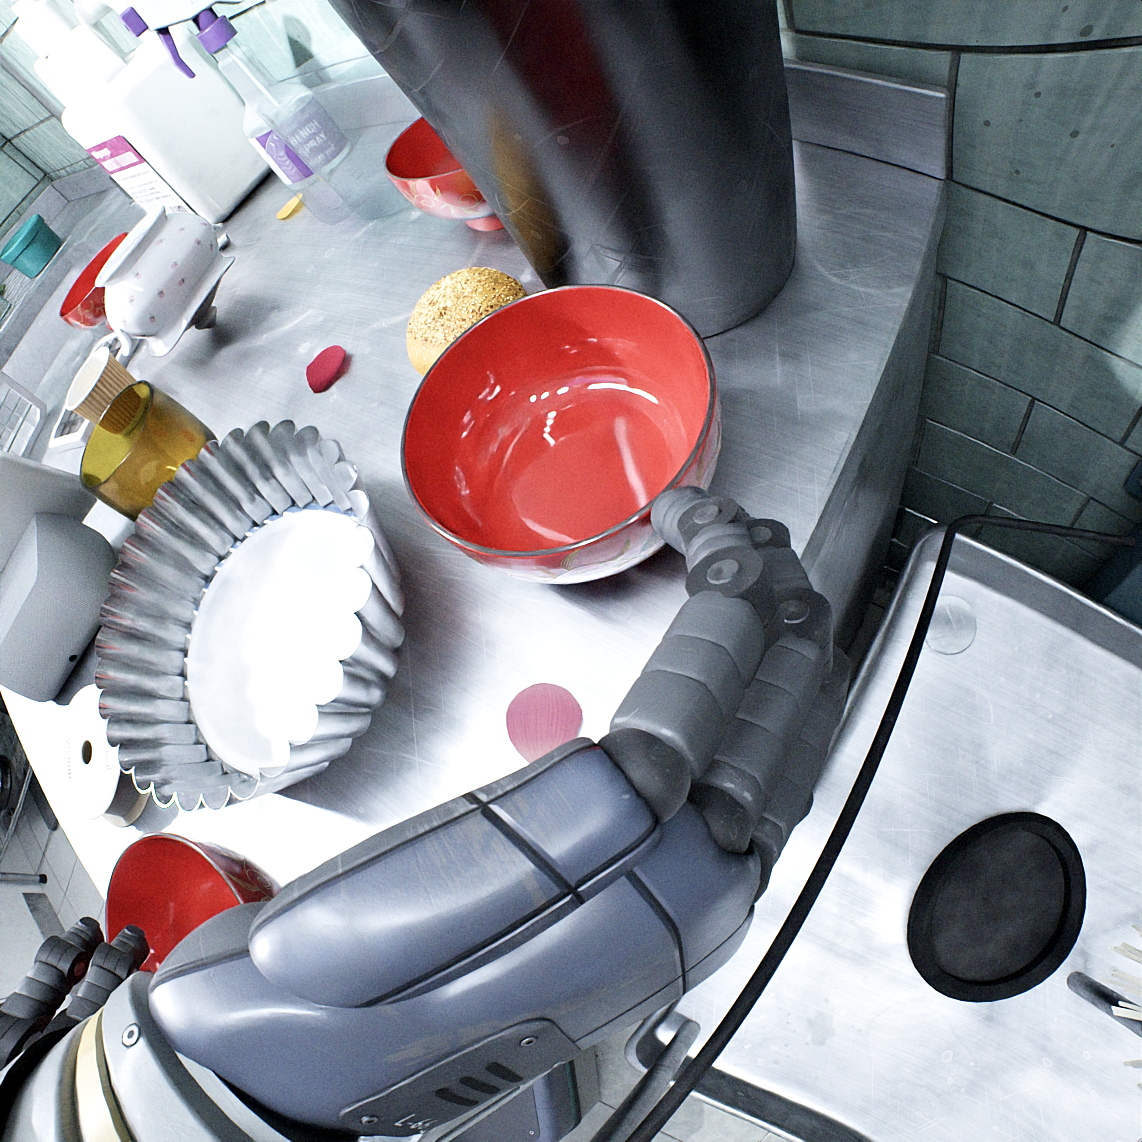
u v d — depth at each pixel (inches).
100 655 12.36
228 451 13.24
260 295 19.13
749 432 11.70
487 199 10.84
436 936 3.04
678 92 7.28
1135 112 8.67
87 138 18.82
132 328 16.18
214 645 14.01
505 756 10.97
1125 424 15.22
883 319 11.63
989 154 11.15
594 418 11.79
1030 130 9.94
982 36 8.97
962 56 9.47
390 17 6.11
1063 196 10.73
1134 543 17.15
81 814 12.43
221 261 17.91
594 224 9.85
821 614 4.87
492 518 11.55
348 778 11.76
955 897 19.94
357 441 14.80
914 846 21.86
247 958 3.07
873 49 10.47
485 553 9.14
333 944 2.99
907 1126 16.85
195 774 12.01
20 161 43.13
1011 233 12.91
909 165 12.71
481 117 7.97
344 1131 2.95
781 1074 19.61
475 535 11.06
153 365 20.32
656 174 8.71
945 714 23.32
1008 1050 16.73
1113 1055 15.64
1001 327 16.39
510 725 11.11
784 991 21.29
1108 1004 14.54
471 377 11.54
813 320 12.13
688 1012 22.14
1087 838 18.75
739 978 22.12
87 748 13.33
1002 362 17.69
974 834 19.96
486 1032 3.18
